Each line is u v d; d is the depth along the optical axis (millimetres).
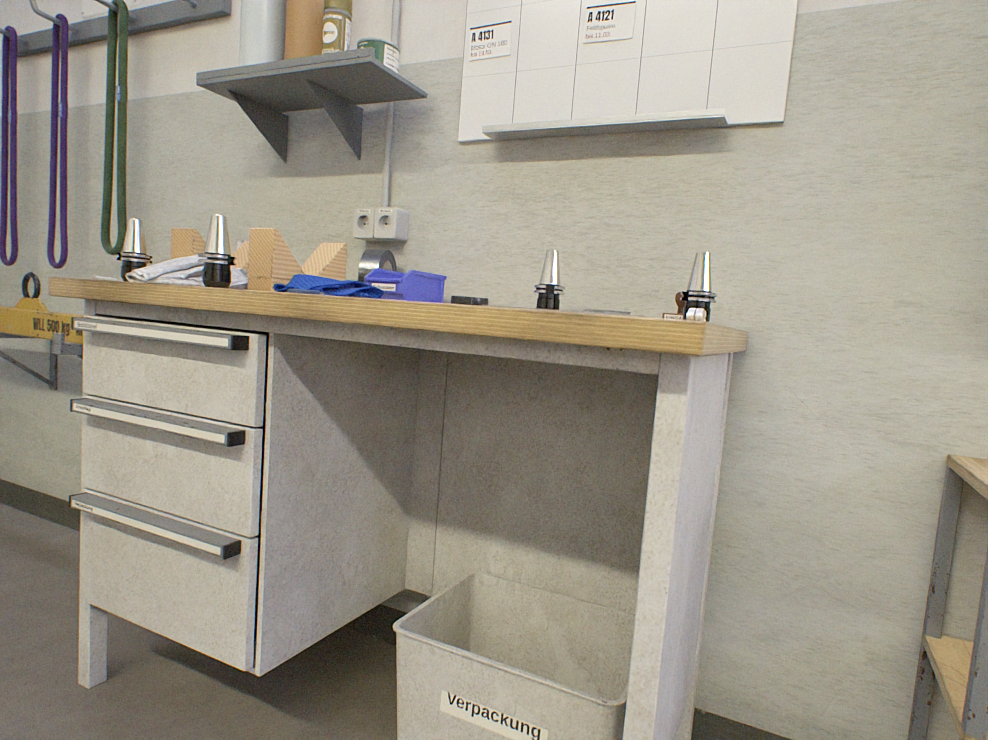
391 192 1560
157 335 1105
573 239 1358
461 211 1476
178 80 1876
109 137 1897
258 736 1243
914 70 1077
